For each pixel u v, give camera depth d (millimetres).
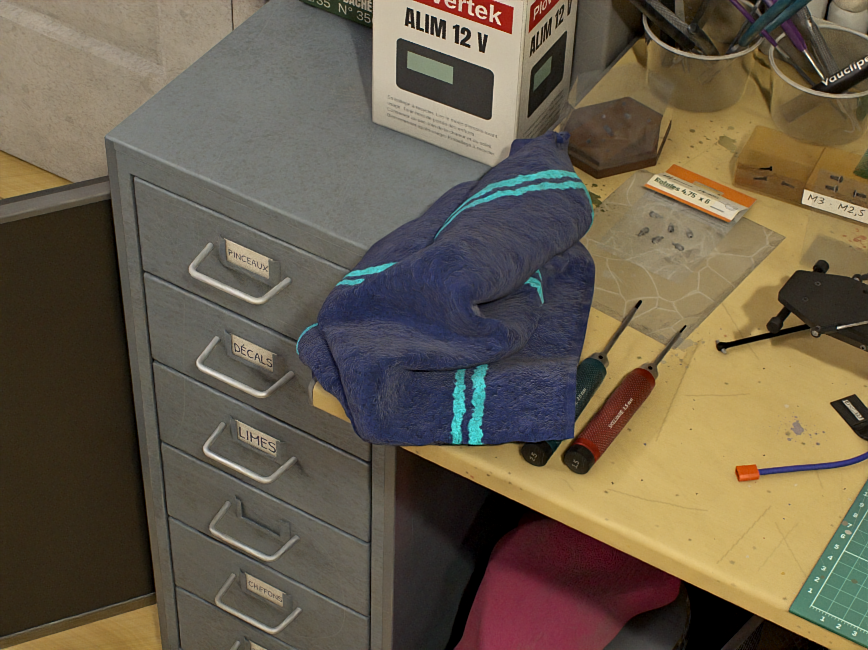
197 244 1558
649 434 1242
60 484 1816
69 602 1932
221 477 1745
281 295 1539
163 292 1623
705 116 1489
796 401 1267
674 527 1185
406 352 1221
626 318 1305
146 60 2351
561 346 1292
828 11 1546
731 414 1257
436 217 1359
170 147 1530
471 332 1246
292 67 1613
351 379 1215
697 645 1893
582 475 1214
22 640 1940
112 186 1573
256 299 1501
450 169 1520
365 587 1725
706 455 1230
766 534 1183
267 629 1787
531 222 1311
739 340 1299
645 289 1343
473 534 1842
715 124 1482
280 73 1606
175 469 1779
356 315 1265
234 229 1521
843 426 1252
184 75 1601
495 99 1478
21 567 1871
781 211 1409
